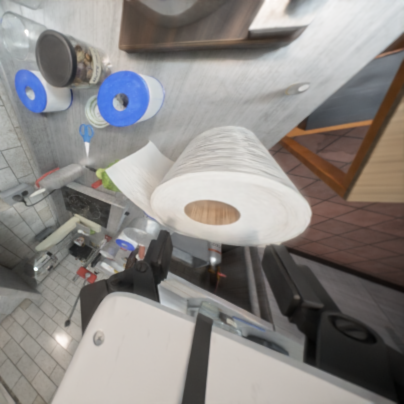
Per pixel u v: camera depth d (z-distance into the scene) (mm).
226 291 1200
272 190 105
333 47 184
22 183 600
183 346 51
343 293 927
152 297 79
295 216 109
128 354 52
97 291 96
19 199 545
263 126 263
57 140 575
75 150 562
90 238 1231
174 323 57
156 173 260
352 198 308
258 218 123
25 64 387
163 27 216
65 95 390
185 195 144
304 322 62
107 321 64
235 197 121
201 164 144
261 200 113
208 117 294
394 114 222
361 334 51
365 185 286
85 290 98
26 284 768
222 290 1246
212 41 203
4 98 408
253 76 231
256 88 238
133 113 271
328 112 566
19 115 444
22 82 350
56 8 295
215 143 197
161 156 331
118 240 720
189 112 303
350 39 176
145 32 228
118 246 792
